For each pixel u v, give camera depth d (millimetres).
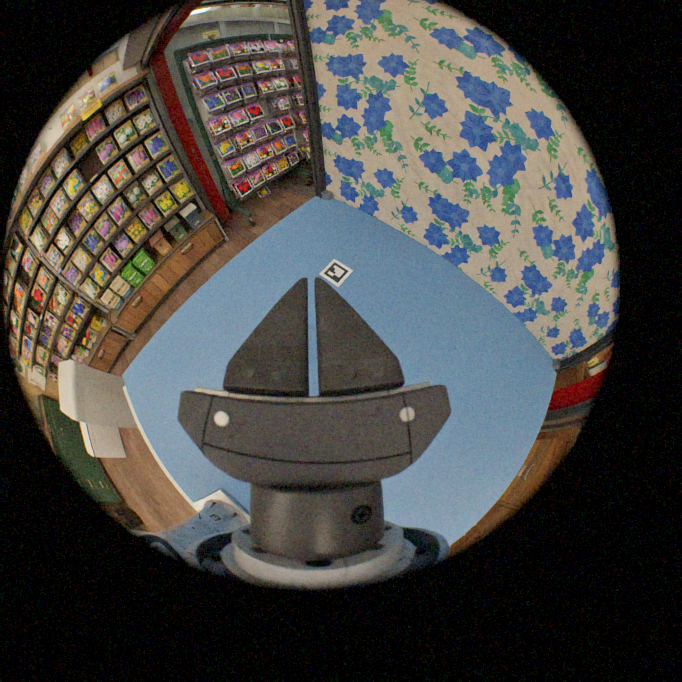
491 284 487
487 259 454
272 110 1362
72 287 724
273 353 80
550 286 256
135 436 819
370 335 87
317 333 95
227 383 67
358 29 159
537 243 258
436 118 293
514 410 268
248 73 842
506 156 214
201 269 1702
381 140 469
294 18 153
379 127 435
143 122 651
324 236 719
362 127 473
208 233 1604
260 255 706
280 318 99
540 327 334
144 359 521
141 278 1273
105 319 1073
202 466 324
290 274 646
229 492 278
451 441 301
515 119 119
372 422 50
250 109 1136
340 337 87
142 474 577
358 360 76
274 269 664
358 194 723
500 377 354
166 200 1213
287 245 716
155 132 829
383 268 618
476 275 528
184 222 1571
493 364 384
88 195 589
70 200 463
